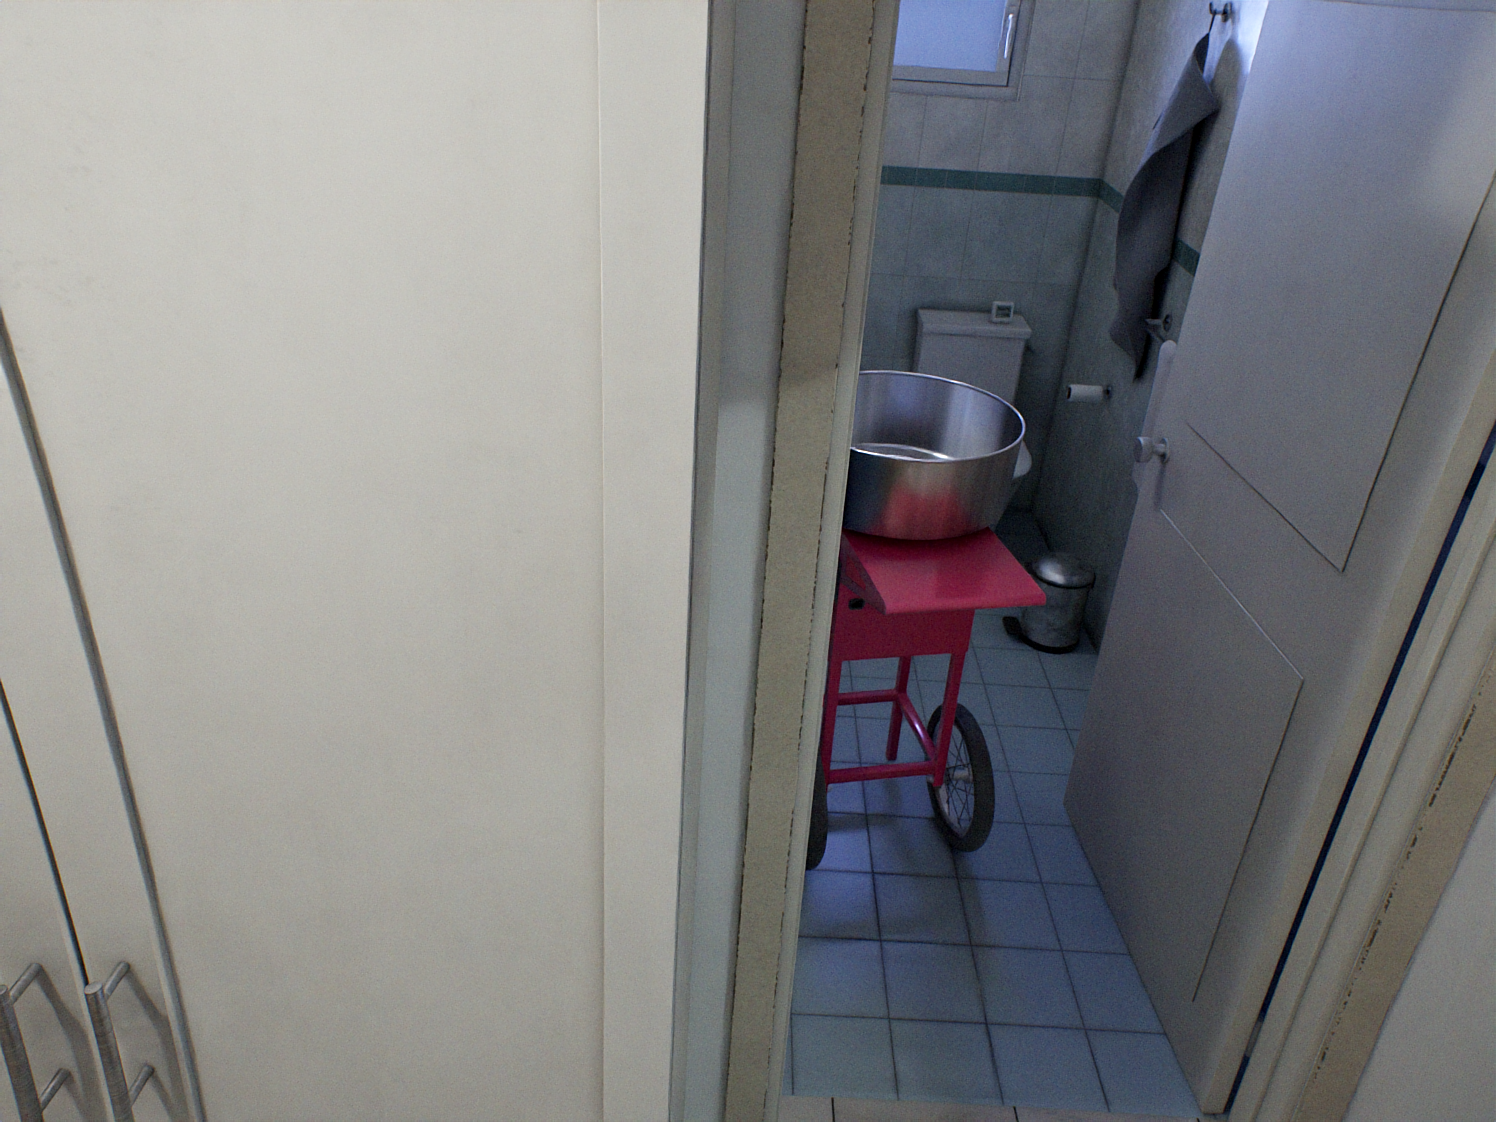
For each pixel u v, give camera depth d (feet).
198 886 3.172
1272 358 6.504
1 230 2.324
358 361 2.450
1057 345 13.561
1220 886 6.960
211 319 2.406
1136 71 11.749
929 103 12.269
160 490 2.595
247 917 3.230
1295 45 6.416
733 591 4.920
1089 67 12.117
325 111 2.211
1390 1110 6.535
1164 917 7.704
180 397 2.489
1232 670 6.853
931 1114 7.080
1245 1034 6.886
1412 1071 6.383
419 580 2.711
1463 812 5.467
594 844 3.114
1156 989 7.845
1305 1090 6.456
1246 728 6.682
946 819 9.171
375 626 2.772
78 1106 3.536
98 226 2.317
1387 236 5.537
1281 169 6.490
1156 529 7.928
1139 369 11.040
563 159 2.252
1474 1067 5.952
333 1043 3.481
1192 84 9.606
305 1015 3.422
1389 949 5.899
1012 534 14.064
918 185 12.670
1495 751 5.293
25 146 2.249
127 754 2.952
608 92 2.170
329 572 2.699
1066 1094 7.274
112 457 2.556
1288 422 6.319
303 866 3.142
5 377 2.442
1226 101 9.464
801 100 3.932
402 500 2.609
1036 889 8.796
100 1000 3.142
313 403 2.495
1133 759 8.228
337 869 3.149
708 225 2.456
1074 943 8.355
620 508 2.591
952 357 13.002
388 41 2.153
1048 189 12.703
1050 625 11.588
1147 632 8.033
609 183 2.248
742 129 4.013
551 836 3.099
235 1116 3.627
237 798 3.026
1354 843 5.856
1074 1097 7.261
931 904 8.579
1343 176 5.908
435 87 2.190
